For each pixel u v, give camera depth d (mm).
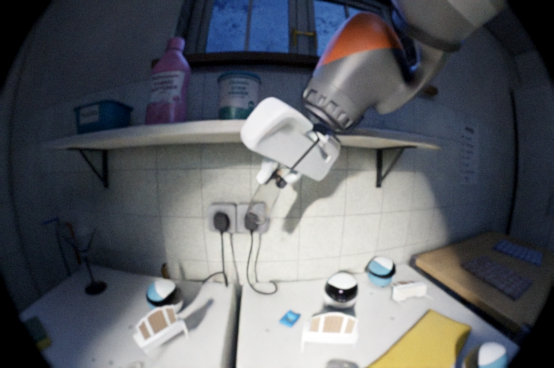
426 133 614
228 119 402
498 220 766
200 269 578
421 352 227
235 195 564
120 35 446
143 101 497
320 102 255
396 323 334
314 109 271
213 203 537
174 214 549
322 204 596
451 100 618
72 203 494
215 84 519
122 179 516
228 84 390
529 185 621
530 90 492
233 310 483
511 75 685
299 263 611
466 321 256
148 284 466
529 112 552
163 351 253
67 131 459
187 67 404
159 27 467
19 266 386
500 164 713
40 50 350
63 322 198
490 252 504
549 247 386
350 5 693
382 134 386
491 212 738
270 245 593
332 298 407
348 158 588
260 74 530
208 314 393
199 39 642
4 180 352
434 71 168
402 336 286
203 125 345
